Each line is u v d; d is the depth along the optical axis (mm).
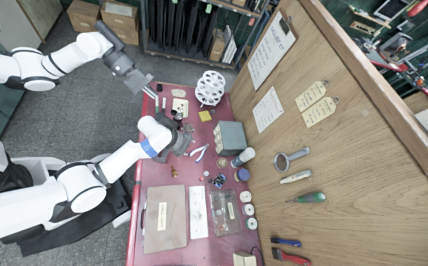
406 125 330
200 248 698
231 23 2633
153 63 2276
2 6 1380
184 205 691
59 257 1126
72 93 1710
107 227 1281
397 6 2589
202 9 2403
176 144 622
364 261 392
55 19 2020
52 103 1599
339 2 2544
